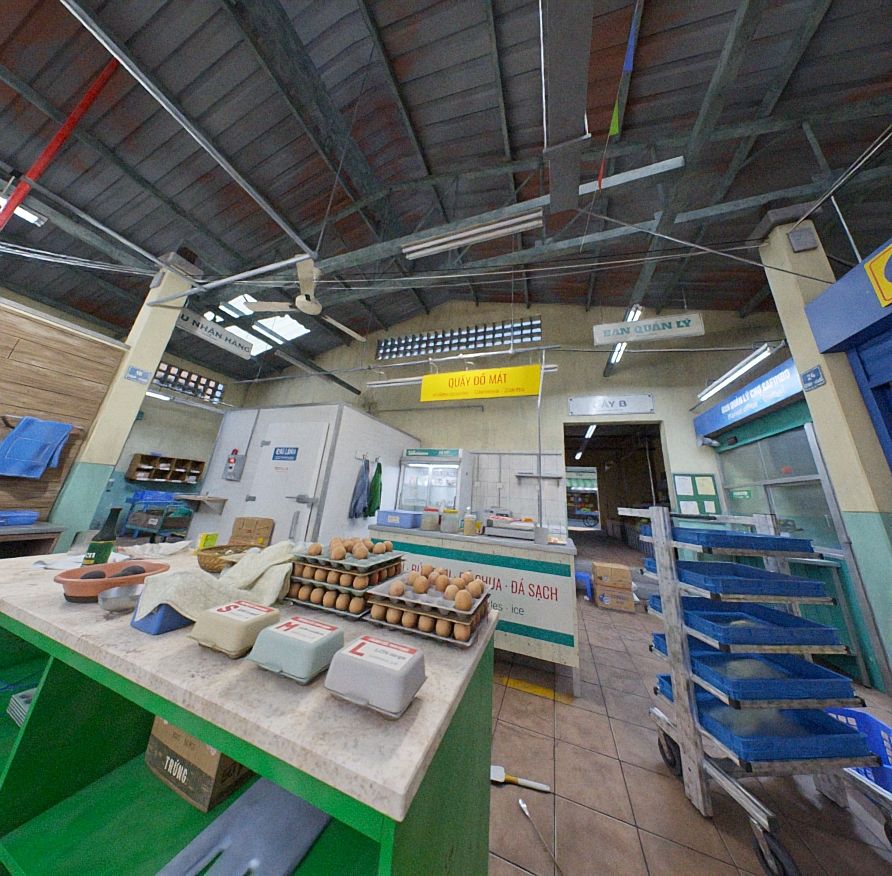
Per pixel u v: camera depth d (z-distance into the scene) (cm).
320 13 303.9
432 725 43.0
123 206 380.5
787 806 114.9
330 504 327.6
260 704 44.8
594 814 106.9
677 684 123.0
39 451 197.9
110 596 73.3
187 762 68.2
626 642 248.0
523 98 278.1
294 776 39.0
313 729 40.8
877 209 277.7
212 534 135.5
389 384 363.3
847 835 105.7
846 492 158.1
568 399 483.0
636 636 261.2
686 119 260.1
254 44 271.5
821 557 126.2
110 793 65.8
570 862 92.0
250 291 325.3
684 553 372.9
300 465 332.2
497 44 249.4
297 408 374.9
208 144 130.5
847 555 219.6
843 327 156.0
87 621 66.2
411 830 37.1
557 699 168.9
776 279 201.7
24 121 297.7
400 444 483.1
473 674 66.0
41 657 111.9
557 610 187.8
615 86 252.8
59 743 63.5
